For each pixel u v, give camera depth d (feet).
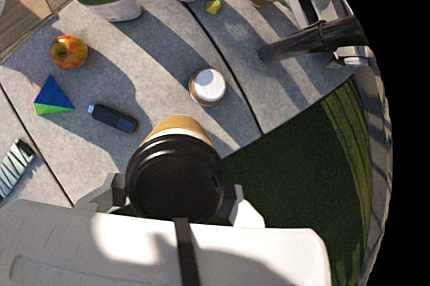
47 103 1.536
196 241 0.366
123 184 0.546
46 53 1.620
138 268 0.344
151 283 0.323
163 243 0.374
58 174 1.858
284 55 0.793
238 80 1.253
